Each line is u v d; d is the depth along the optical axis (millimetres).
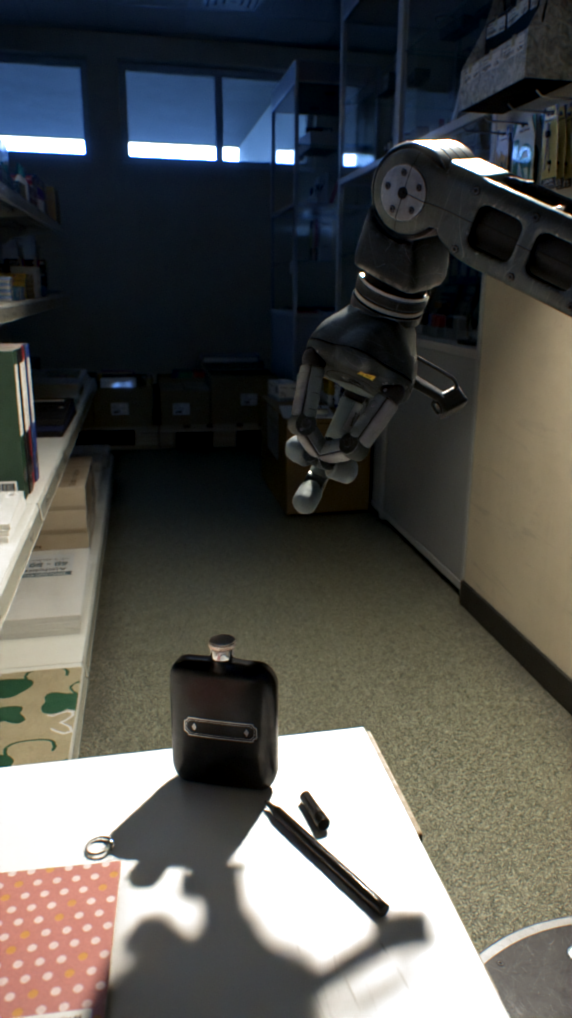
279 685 1944
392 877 540
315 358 602
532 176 1779
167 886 529
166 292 6859
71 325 6761
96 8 5705
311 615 2357
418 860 556
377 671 2021
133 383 4647
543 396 1909
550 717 1816
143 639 2183
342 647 2152
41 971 450
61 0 5556
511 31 1818
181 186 6655
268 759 617
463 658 2098
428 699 1888
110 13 5806
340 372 609
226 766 622
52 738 1447
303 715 1810
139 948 480
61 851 560
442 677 1995
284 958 474
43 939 472
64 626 1873
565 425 1815
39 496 1687
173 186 6642
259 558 2839
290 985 456
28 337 6711
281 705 1852
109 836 576
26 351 1733
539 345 1918
